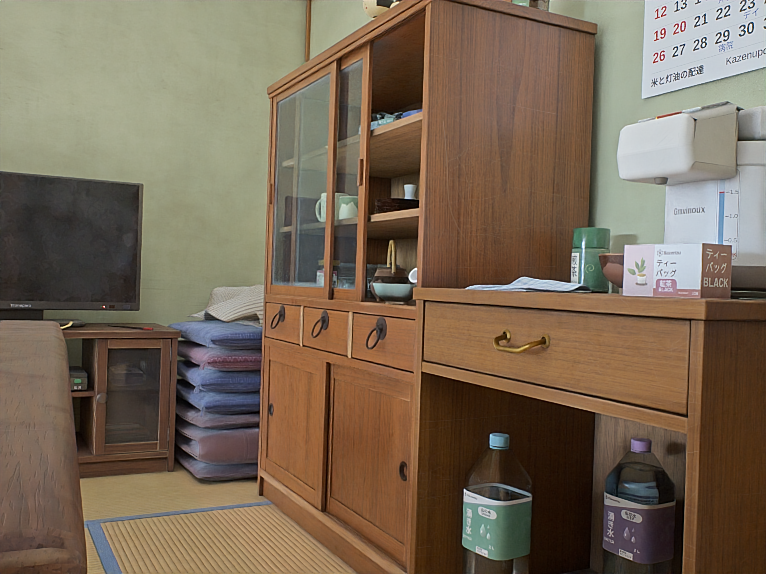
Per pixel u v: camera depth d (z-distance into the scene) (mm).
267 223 2385
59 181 2664
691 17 1521
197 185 3160
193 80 3144
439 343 1428
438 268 1551
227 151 3215
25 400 314
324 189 2468
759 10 1386
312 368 2036
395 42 1833
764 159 1098
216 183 3196
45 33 2884
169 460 2640
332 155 1955
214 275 3200
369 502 1760
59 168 2916
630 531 1412
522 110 1641
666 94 1578
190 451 2588
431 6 1532
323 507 1962
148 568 1770
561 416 1647
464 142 1574
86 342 2787
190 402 2679
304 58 3366
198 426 2656
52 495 213
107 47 2987
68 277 2685
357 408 1830
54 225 2660
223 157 3208
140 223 2799
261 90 3278
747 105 1408
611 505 1452
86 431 2714
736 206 1110
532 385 1182
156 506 2245
